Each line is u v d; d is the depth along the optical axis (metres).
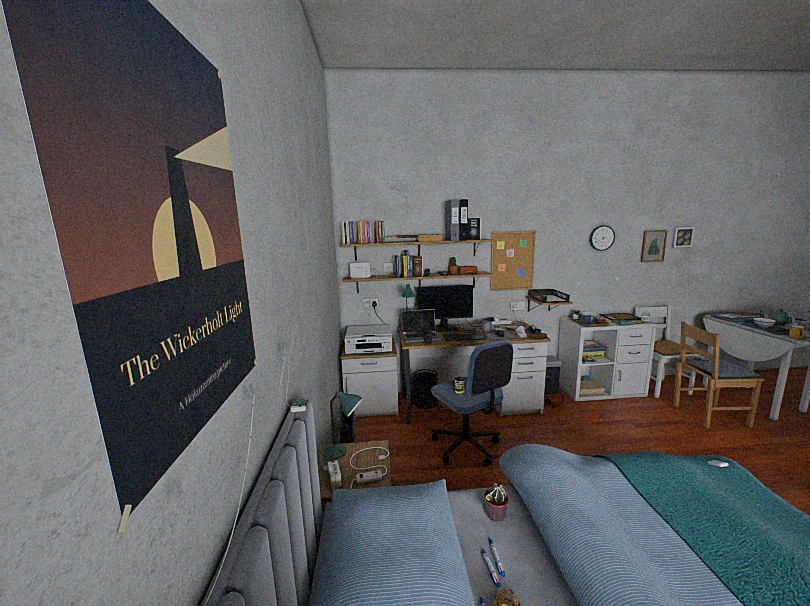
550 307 3.733
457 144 3.311
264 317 1.197
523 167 3.406
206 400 0.774
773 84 3.441
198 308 0.757
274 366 1.285
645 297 3.801
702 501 1.399
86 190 0.475
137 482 0.547
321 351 2.338
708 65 3.245
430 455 2.778
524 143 3.360
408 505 1.351
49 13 0.431
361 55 2.870
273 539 0.908
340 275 3.475
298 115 1.928
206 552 0.747
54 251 0.424
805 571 1.112
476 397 2.656
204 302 0.784
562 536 1.179
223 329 0.874
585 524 1.183
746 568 1.134
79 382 0.451
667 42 2.794
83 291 0.462
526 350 3.149
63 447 0.425
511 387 3.214
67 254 0.441
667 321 3.810
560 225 3.556
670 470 1.558
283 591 0.969
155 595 0.579
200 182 0.791
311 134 2.329
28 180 0.396
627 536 1.238
